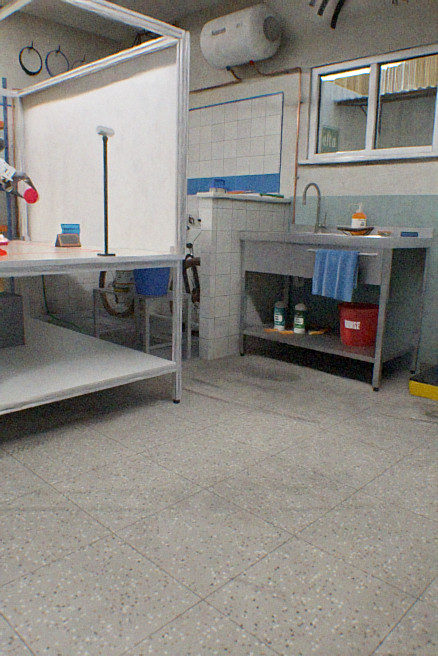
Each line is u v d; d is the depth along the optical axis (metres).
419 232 3.257
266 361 3.592
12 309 2.864
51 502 1.723
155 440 2.248
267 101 3.965
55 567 1.394
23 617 1.207
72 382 2.290
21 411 2.537
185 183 2.504
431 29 3.047
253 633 1.183
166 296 3.371
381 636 1.177
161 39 2.449
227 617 1.232
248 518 1.664
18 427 2.340
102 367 2.537
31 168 3.610
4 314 2.834
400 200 3.332
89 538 1.532
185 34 2.368
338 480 1.928
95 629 1.180
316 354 3.821
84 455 2.082
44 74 4.665
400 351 3.143
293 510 1.717
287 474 1.968
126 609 1.248
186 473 1.957
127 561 1.432
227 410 2.633
